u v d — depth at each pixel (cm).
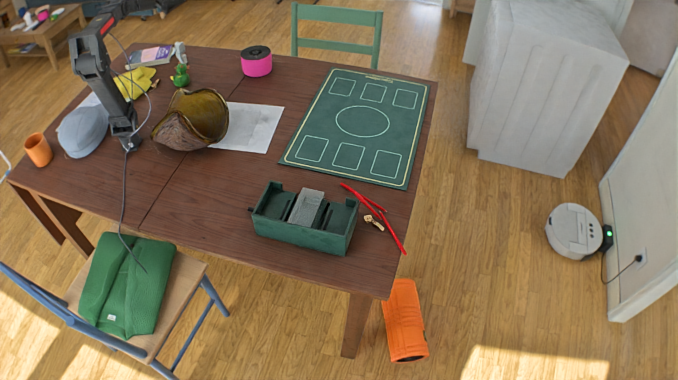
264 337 155.6
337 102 131.1
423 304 165.3
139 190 108.3
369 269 94.7
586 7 175.1
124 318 110.4
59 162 115.1
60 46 278.9
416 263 177.7
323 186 109.9
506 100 182.5
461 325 158.7
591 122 174.3
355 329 119.4
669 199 129.0
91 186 109.0
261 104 130.8
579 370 140.7
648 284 129.4
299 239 95.8
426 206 197.2
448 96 251.3
